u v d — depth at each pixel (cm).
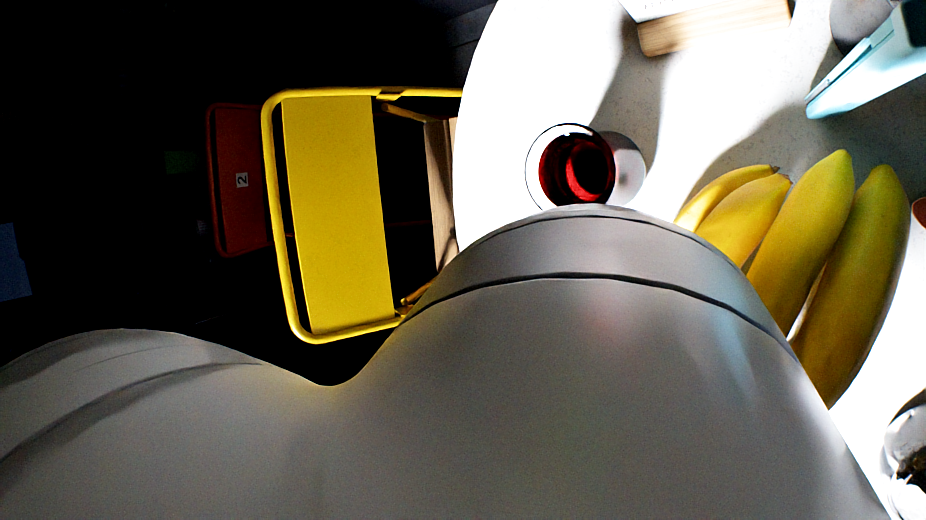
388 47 146.7
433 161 76.6
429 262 152.5
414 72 139.0
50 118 138.1
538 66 29.1
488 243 6.1
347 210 59.0
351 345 214.3
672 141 23.0
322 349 246.5
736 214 16.4
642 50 22.0
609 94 25.5
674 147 23.0
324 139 56.1
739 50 18.5
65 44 141.0
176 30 164.9
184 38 177.6
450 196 75.1
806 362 12.8
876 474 14.5
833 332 11.8
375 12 148.5
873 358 15.1
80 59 166.0
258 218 100.5
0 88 134.7
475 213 37.0
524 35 29.3
